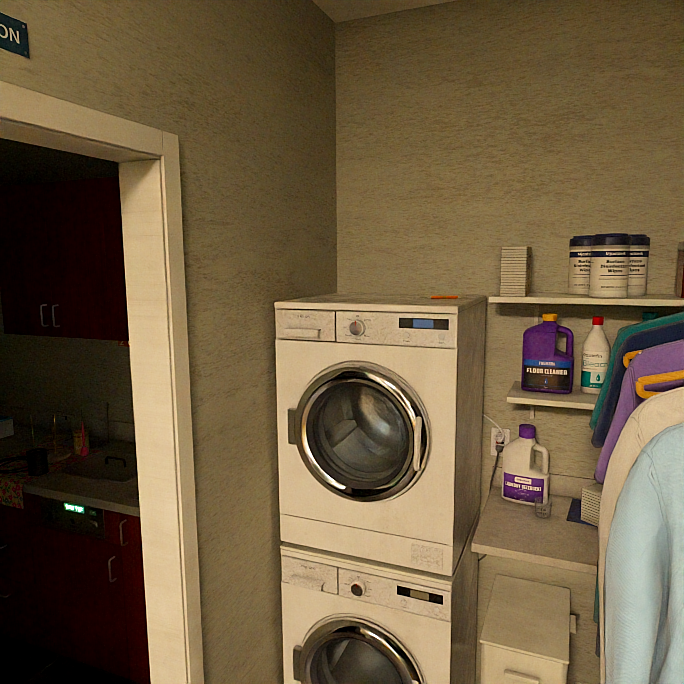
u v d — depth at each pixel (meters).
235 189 1.639
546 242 2.040
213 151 1.532
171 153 1.359
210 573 1.615
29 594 2.539
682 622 0.520
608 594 0.591
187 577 1.497
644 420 0.647
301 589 1.943
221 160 1.568
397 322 1.674
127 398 2.922
